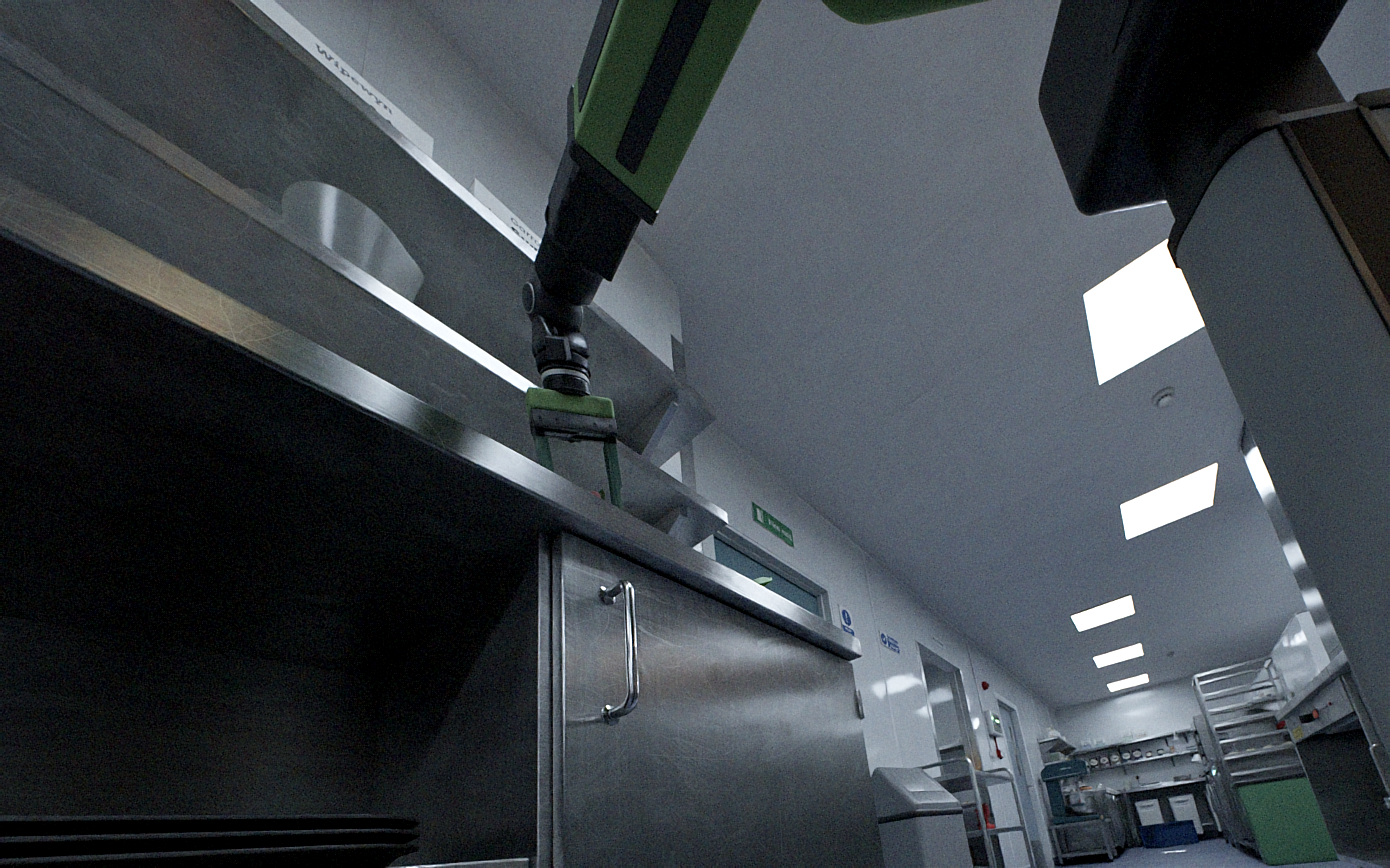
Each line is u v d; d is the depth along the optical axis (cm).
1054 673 719.3
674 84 48.1
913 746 348.5
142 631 61.1
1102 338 229.5
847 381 233.2
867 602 346.7
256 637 65.5
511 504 49.3
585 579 53.7
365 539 51.2
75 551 47.8
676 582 66.0
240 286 67.1
